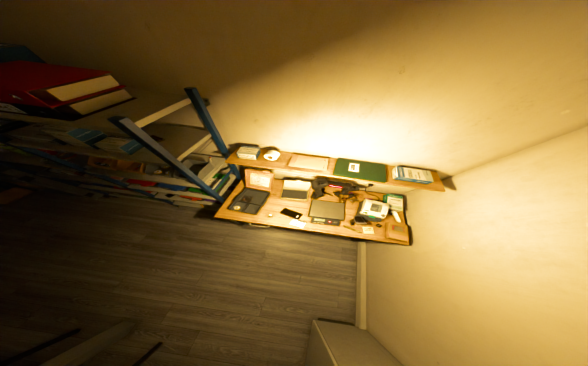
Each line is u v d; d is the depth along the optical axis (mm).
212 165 1137
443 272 941
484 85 550
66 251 1657
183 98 691
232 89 704
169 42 560
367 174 995
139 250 1714
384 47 489
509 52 460
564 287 553
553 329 543
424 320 941
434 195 1203
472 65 501
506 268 702
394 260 1339
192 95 687
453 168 1033
